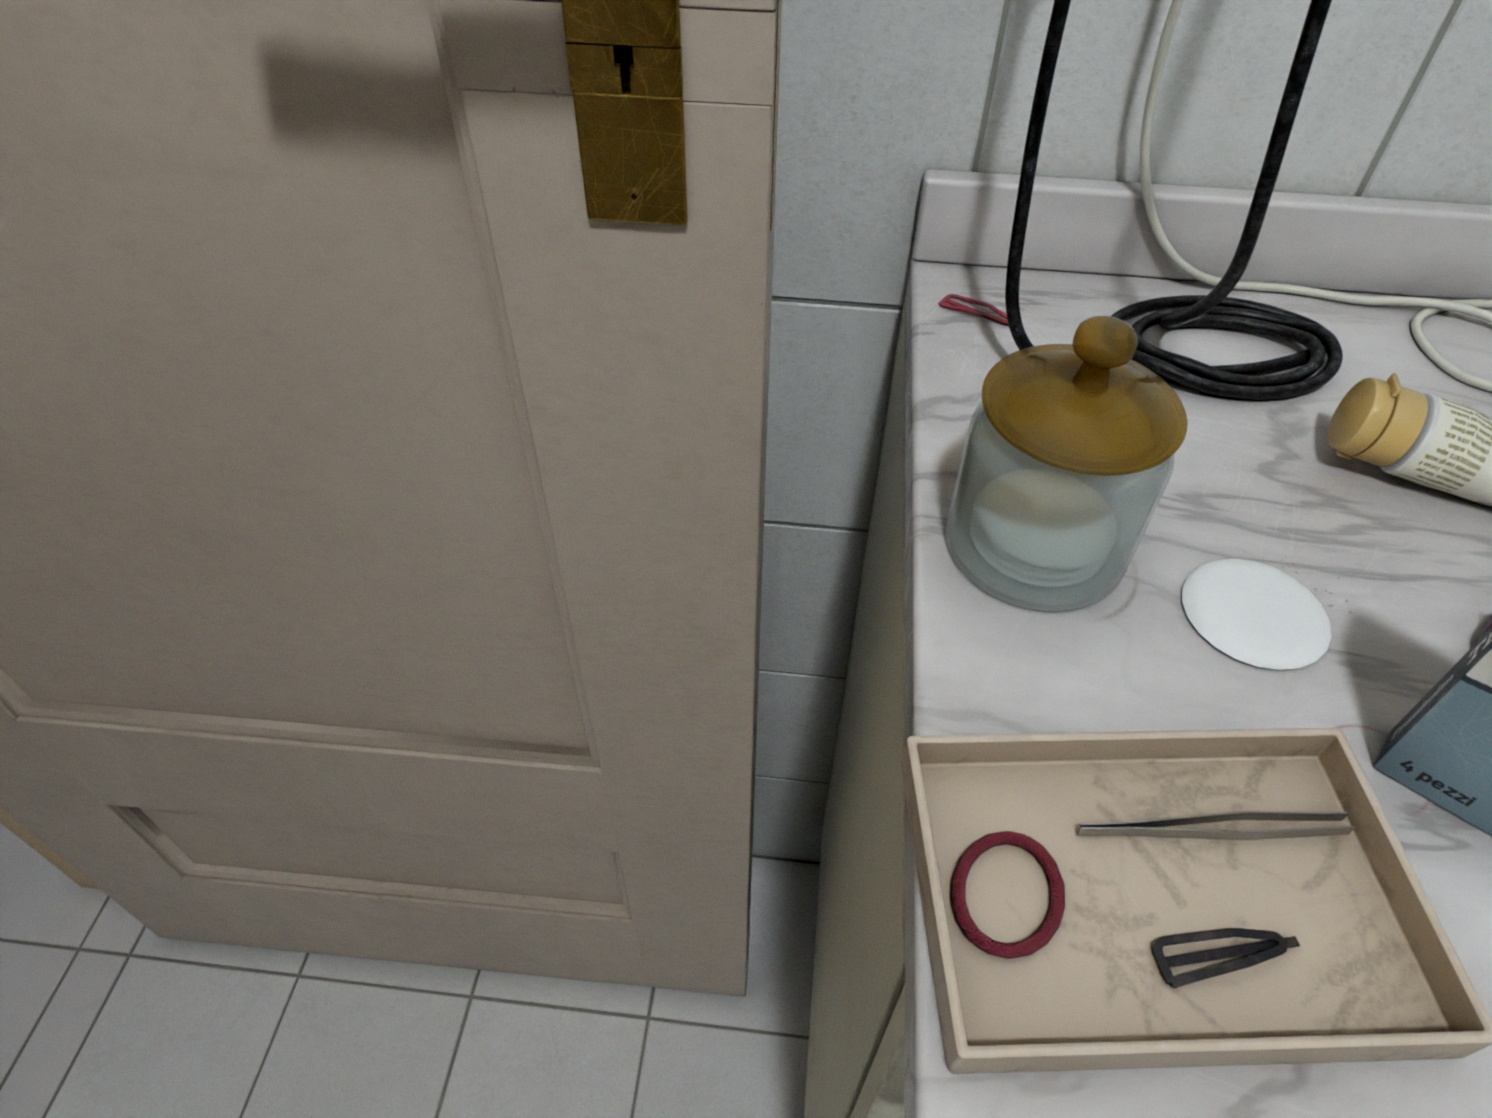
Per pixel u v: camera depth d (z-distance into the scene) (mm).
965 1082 267
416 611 612
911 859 320
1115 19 462
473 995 1089
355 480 526
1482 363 495
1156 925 294
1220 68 473
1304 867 308
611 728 671
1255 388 466
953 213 527
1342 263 525
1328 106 481
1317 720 348
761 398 440
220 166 393
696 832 781
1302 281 535
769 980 1103
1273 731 324
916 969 290
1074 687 357
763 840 1169
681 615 567
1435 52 459
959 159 521
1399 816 323
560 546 531
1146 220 518
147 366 478
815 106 508
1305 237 516
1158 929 294
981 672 360
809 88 502
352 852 912
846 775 734
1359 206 502
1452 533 413
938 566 396
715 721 652
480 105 350
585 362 434
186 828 906
